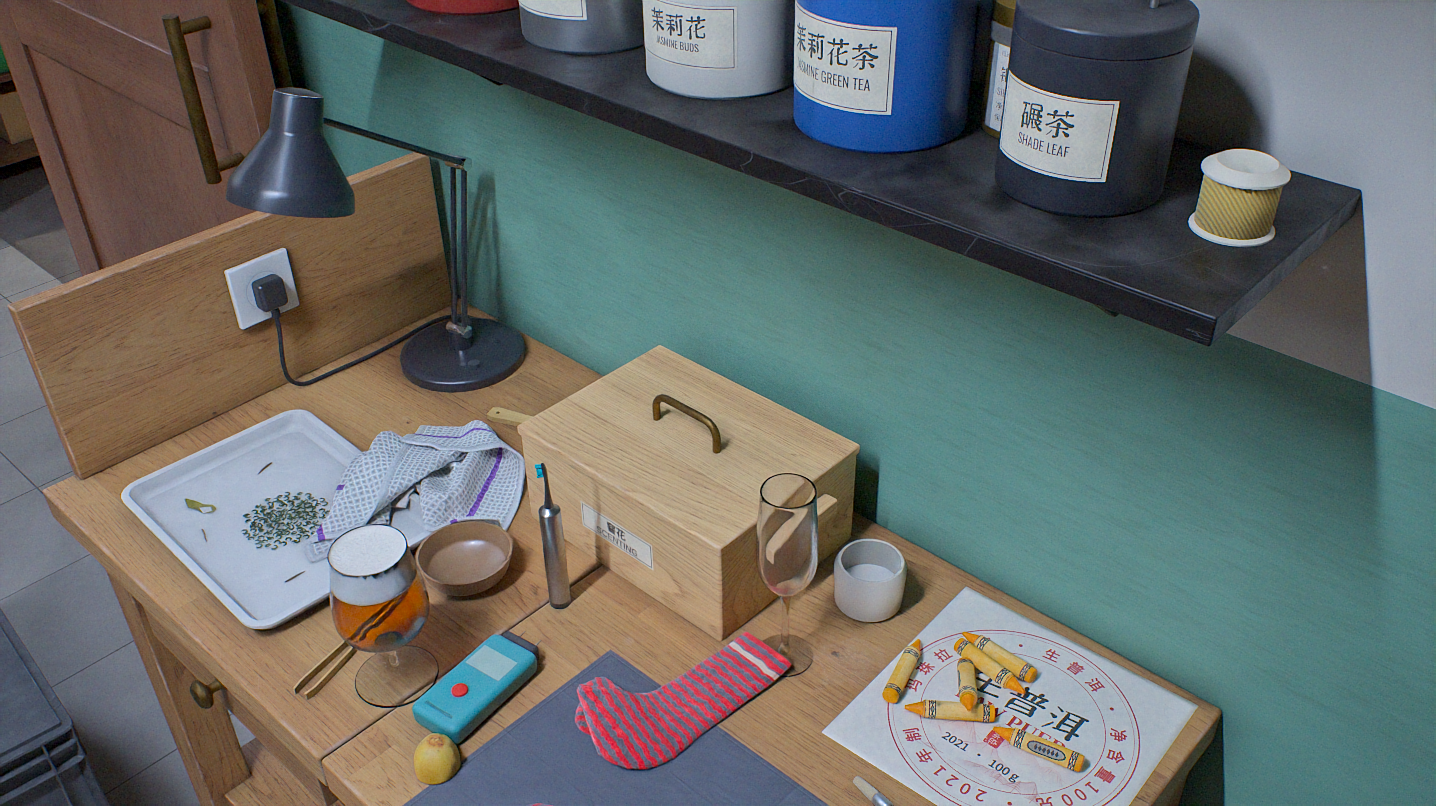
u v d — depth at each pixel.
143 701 2.218
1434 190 0.867
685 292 1.487
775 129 1.000
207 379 1.583
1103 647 1.268
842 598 1.295
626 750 1.142
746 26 1.017
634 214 1.488
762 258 1.368
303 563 1.380
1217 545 1.123
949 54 0.925
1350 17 0.855
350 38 1.752
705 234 1.416
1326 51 0.876
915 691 1.223
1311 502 1.039
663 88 1.072
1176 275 0.800
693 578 1.260
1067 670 1.243
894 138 0.949
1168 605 1.192
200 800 1.845
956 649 1.256
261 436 1.564
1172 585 1.178
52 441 2.857
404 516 1.444
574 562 1.381
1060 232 0.850
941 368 1.258
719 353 1.494
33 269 3.527
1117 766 1.147
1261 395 1.027
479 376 1.657
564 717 1.200
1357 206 0.908
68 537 2.583
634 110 1.039
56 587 2.460
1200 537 1.132
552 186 1.577
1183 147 0.963
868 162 0.946
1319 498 1.032
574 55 1.146
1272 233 0.840
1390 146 0.874
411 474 1.445
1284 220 0.861
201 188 1.994
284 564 1.379
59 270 3.521
